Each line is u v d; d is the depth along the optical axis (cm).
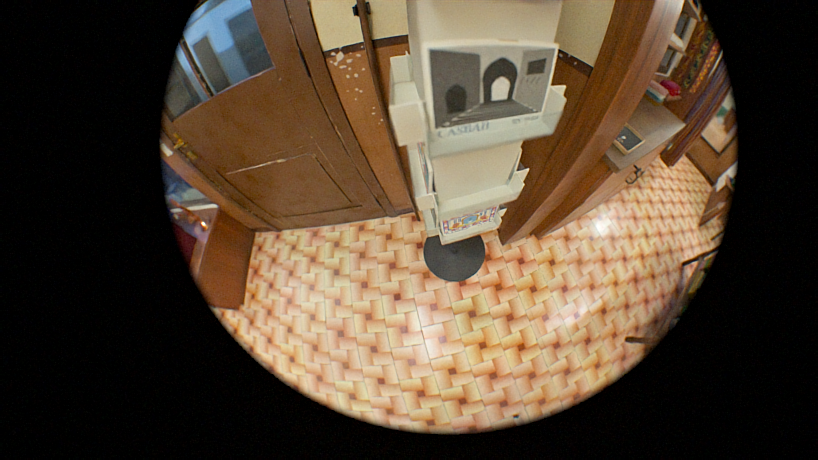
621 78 25.1
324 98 51.1
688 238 75.7
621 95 27.6
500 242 107.4
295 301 69.5
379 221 117.8
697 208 92.2
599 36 27.5
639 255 83.0
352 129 63.5
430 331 69.5
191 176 43.6
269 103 45.2
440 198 33.3
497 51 15.4
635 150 48.3
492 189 36.1
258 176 63.4
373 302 79.2
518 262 97.0
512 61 16.4
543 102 20.8
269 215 85.9
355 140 66.6
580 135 39.2
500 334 66.9
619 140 51.4
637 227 99.2
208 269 40.7
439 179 28.7
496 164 30.2
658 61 23.3
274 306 62.4
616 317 58.2
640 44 19.1
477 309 78.4
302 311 66.2
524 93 19.2
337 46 42.8
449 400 39.6
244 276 67.1
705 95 70.5
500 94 18.5
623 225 103.4
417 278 91.8
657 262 73.9
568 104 42.4
